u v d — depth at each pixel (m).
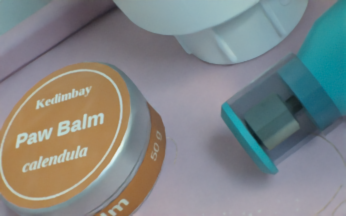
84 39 0.347
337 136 0.252
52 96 0.292
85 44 0.345
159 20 0.258
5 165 0.285
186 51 0.301
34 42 0.347
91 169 0.261
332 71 0.229
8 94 0.354
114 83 0.279
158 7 0.251
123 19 0.341
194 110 0.290
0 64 0.351
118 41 0.334
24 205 0.268
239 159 0.267
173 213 0.269
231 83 0.288
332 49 0.228
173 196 0.273
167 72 0.309
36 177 0.273
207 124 0.283
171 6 0.249
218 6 0.249
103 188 0.259
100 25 0.347
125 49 0.329
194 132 0.284
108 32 0.341
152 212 0.274
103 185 0.258
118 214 0.272
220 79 0.292
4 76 0.357
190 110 0.291
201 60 0.303
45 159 0.275
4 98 0.354
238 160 0.267
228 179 0.265
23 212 0.269
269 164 0.235
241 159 0.267
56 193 0.263
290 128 0.240
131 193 0.270
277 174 0.256
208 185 0.268
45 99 0.293
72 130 0.276
